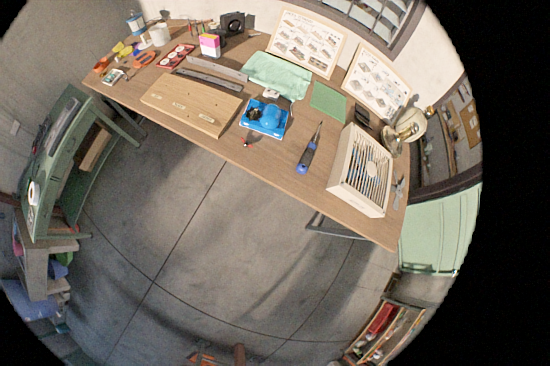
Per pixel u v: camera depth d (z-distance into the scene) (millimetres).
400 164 390
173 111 454
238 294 990
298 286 976
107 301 914
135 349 688
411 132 267
